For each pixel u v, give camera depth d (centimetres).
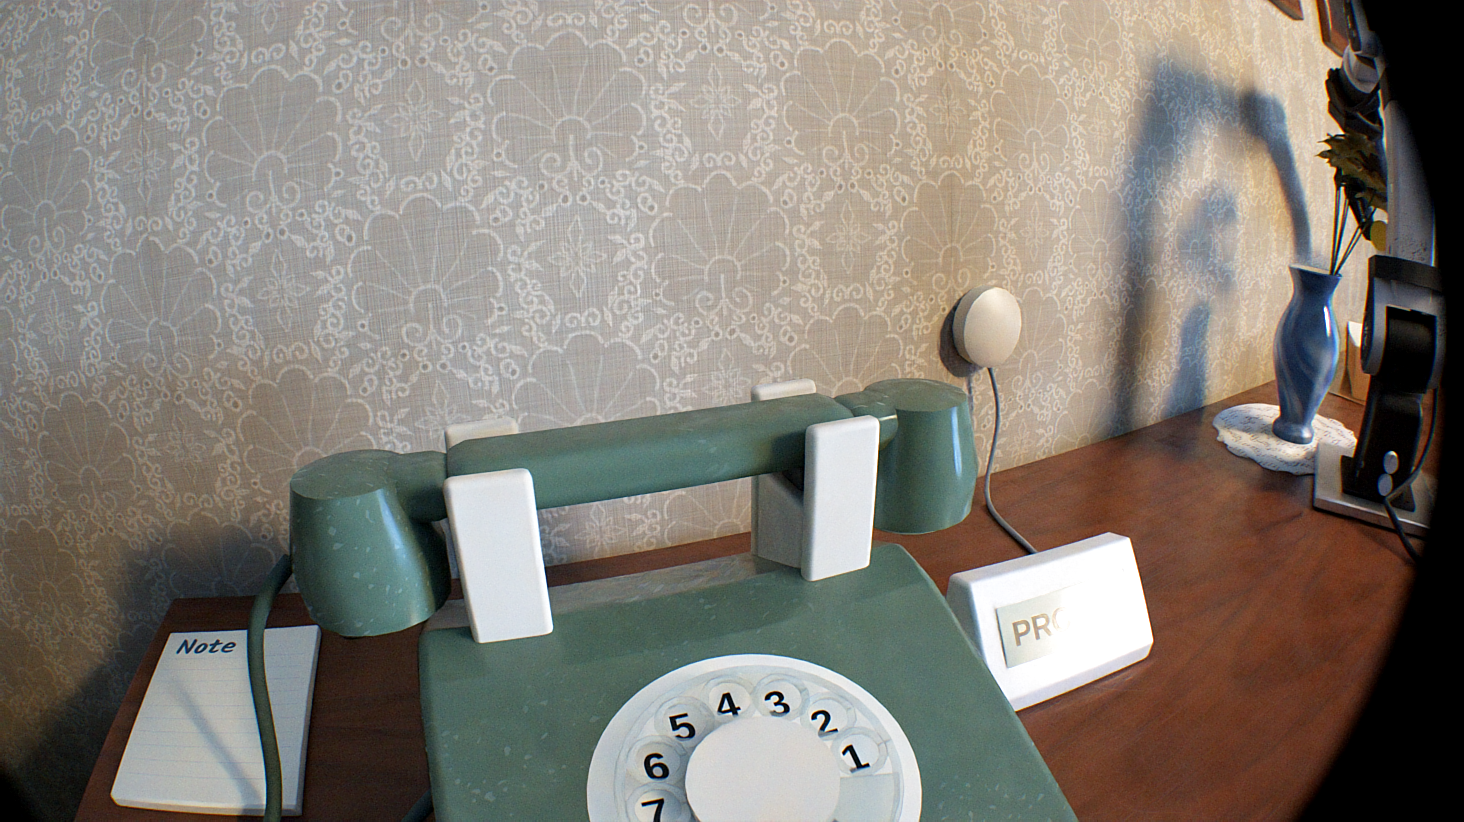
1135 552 38.5
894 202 46.5
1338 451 42.4
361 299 38.9
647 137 41.2
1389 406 31.5
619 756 18.9
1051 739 25.1
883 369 49.3
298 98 35.1
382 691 31.8
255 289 36.9
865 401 27.0
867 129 44.8
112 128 31.6
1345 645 22.5
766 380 47.0
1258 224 61.2
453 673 21.0
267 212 36.1
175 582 38.9
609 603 24.8
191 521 38.5
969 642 22.6
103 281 33.6
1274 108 59.0
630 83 40.1
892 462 26.6
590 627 23.4
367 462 23.0
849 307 47.4
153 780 21.4
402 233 38.7
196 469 38.0
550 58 38.6
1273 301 65.5
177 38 31.6
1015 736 19.1
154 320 35.3
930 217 47.6
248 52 33.4
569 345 42.9
